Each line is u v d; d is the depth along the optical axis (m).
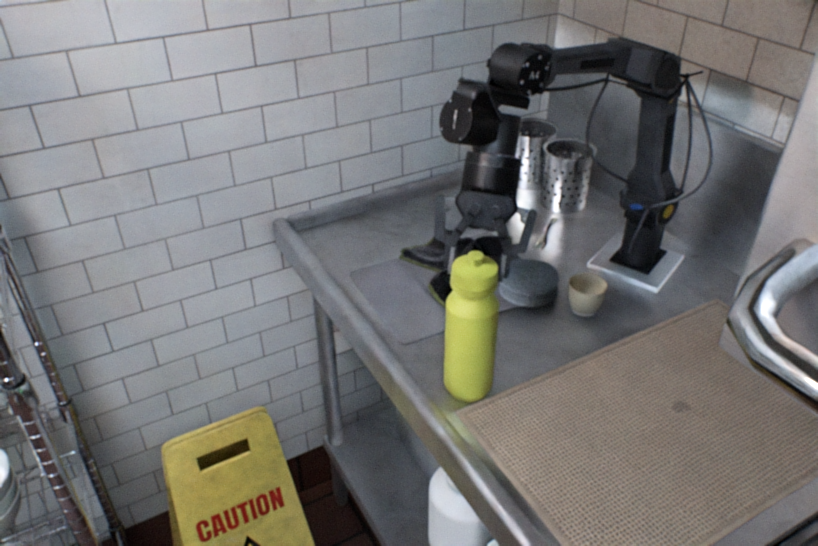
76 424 1.402
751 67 1.173
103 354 1.405
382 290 1.249
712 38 1.223
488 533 1.413
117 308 1.369
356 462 1.711
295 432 1.804
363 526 1.849
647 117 1.125
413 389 1.012
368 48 1.357
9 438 1.396
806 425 0.989
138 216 1.295
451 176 1.564
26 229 1.206
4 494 1.091
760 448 0.954
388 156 1.510
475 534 1.397
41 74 1.098
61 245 1.251
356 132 1.439
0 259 1.129
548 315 1.196
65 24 1.080
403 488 1.648
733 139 1.218
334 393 1.651
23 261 1.232
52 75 1.107
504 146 0.892
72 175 1.199
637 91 1.105
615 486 0.903
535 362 1.099
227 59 1.231
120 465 1.571
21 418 0.873
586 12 1.469
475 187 0.899
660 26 1.313
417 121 1.502
